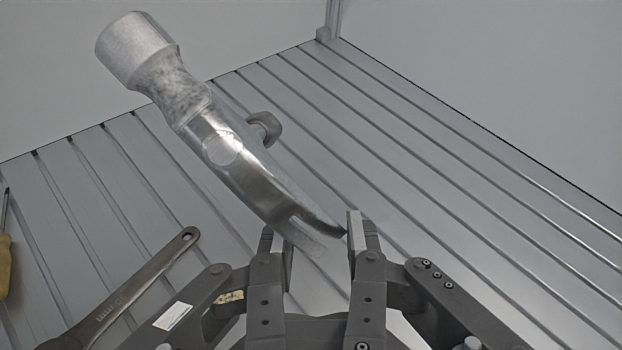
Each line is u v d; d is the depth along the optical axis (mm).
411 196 681
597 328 550
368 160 731
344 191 678
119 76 150
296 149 737
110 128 741
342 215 644
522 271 607
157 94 152
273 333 121
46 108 664
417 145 767
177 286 545
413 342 516
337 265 583
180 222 614
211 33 793
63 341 477
